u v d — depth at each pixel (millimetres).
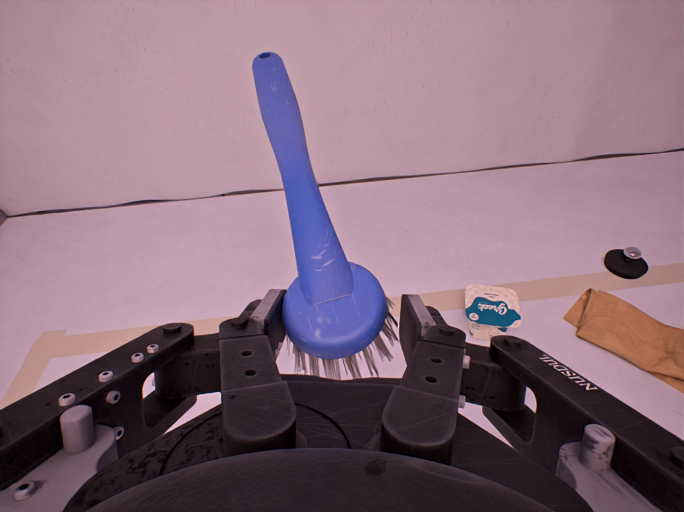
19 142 634
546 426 88
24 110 596
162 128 633
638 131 732
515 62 615
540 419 90
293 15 541
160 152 663
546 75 636
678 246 571
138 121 622
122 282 582
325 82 612
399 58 594
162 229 672
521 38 590
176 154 669
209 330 507
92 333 515
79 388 79
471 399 110
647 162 739
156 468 60
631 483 68
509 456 65
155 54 558
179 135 646
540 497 57
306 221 156
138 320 527
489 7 551
